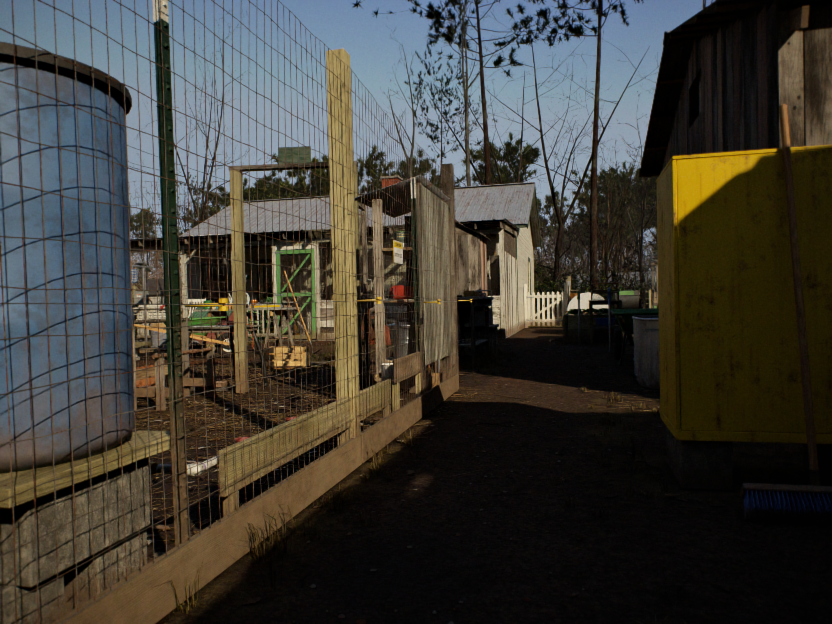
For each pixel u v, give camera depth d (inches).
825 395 96.89
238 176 230.55
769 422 98.78
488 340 353.69
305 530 88.46
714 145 234.71
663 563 74.55
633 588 68.36
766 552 77.12
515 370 288.06
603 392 213.27
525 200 735.06
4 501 49.56
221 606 66.40
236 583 71.94
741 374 99.55
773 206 97.95
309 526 86.83
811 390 89.63
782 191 97.61
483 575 72.40
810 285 97.02
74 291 57.16
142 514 67.14
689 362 101.27
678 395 101.76
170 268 67.43
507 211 704.44
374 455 124.42
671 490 102.83
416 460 126.58
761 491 88.39
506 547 80.56
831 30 158.90
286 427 93.44
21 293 53.97
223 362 368.93
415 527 88.43
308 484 98.55
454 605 65.38
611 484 106.91
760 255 98.53
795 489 87.19
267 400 213.60
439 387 194.90
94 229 59.12
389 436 141.75
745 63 191.46
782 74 161.68
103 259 60.04
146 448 65.29
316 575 73.45
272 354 333.92
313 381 264.07
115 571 65.85
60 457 56.51
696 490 102.54
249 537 80.56
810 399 89.28
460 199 772.30
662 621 61.22
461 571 73.63
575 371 278.35
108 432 60.27
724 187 99.49
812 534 82.63
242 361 231.82
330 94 119.80
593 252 1352.04
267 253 733.20
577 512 93.25
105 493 61.93
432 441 143.68
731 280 99.57
